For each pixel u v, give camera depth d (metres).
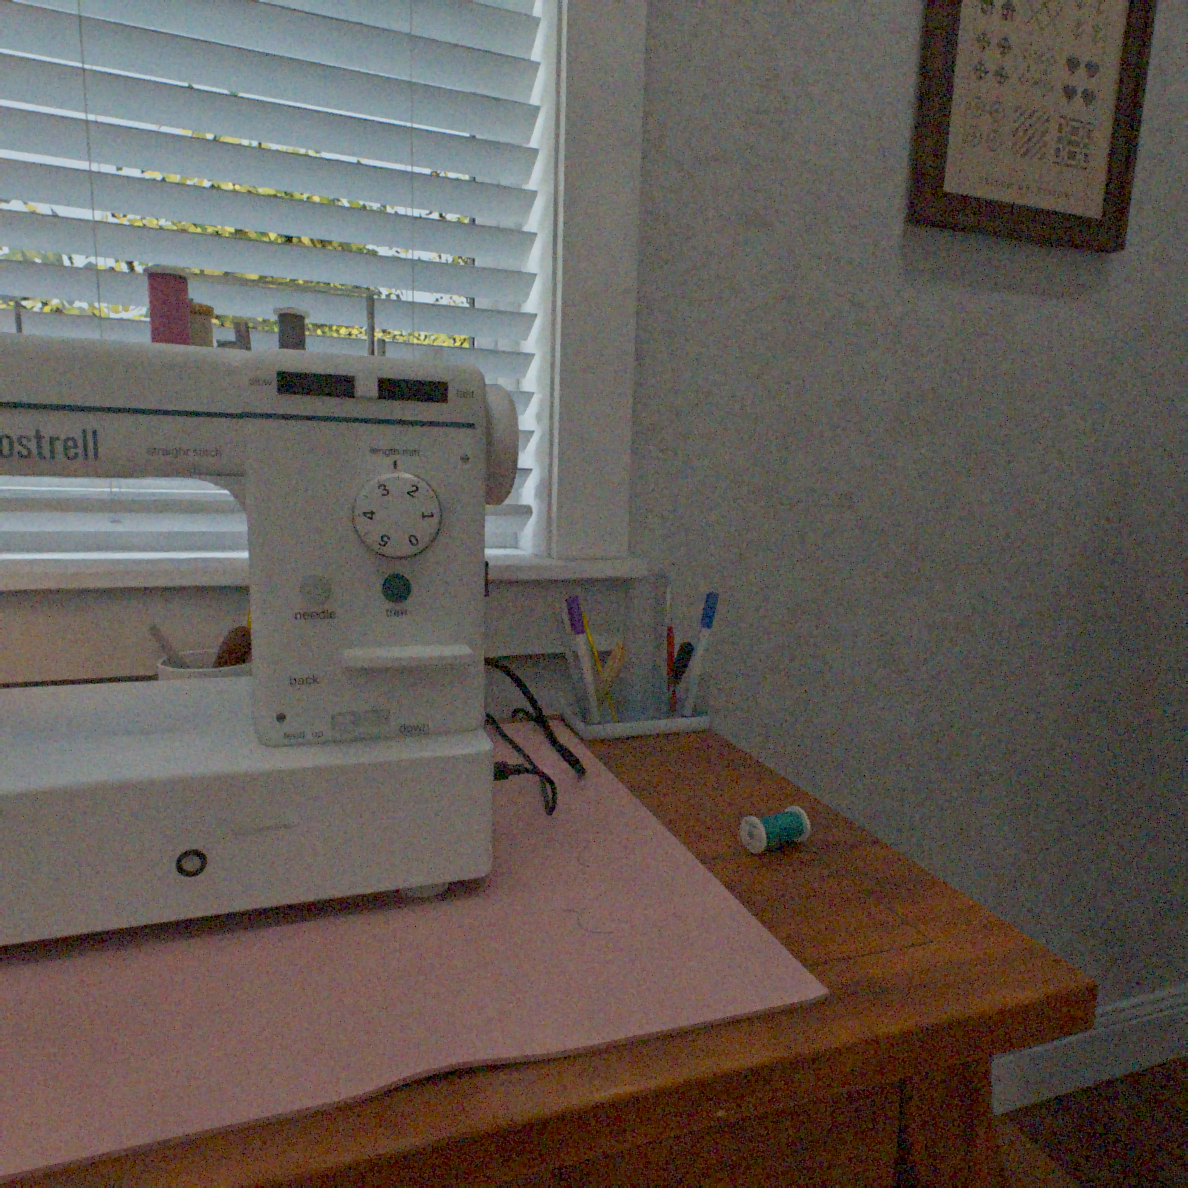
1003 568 1.182
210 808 0.433
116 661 0.784
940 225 1.039
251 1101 0.332
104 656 0.779
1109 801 1.337
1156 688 1.335
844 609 1.095
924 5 1.000
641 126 0.881
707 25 0.909
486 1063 0.356
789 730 1.093
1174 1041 1.470
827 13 0.957
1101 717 1.301
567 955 0.436
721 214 0.949
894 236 1.034
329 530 0.460
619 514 0.940
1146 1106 1.363
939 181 1.014
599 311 0.895
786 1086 0.374
